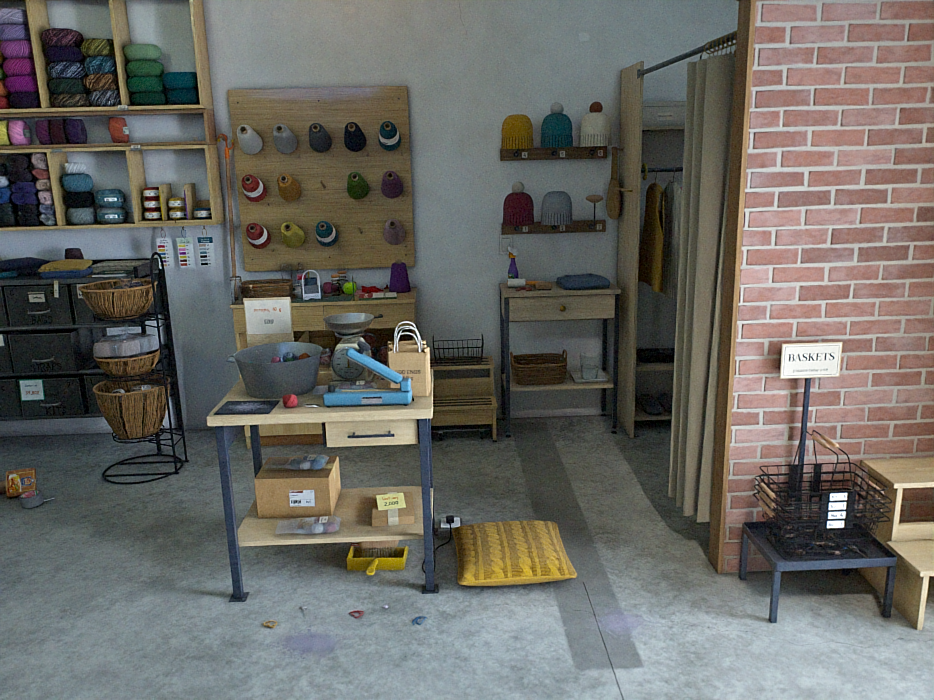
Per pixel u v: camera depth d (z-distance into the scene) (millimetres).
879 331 2872
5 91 4261
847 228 2774
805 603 2870
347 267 4657
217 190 4457
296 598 2990
